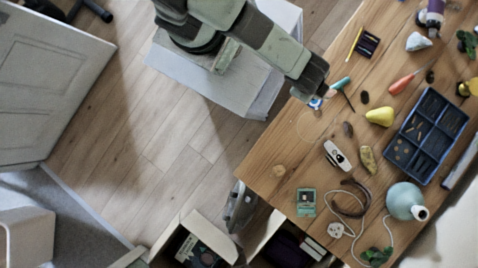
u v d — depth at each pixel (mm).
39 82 1782
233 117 2129
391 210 1216
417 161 1265
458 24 1215
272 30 656
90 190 2302
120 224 2278
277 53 682
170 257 2200
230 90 1329
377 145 1289
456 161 1243
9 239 1862
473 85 1098
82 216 2322
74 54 1896
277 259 2060
